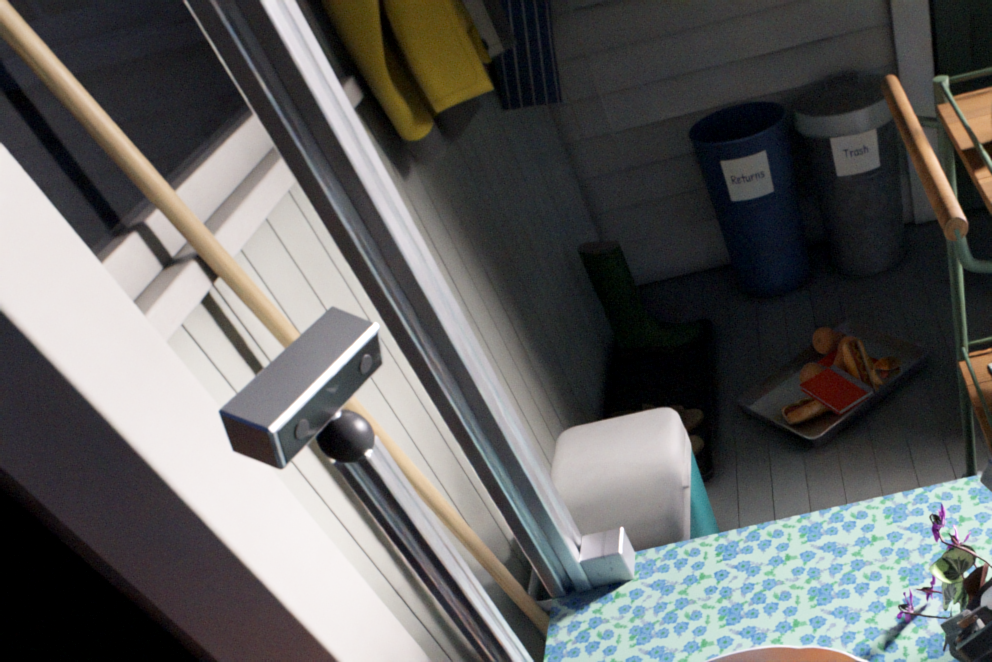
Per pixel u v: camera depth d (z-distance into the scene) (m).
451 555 0.529
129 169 0.842
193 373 0.901
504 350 1.760
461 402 0.666
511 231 1.941
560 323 2.161
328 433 0.445
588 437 1.705
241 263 1.010
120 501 0.773
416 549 0.511
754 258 2.543
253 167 1.085
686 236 2.755
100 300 0.729
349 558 1.104
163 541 0.809
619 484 1.584
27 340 0.661
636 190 2.644
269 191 1.056
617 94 2.458
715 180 2.395
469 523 1.454
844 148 2.334
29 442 0.722
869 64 2.459
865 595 0.744
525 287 1.959
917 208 2.734
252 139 1.093
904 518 0.798
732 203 2.425
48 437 0.721
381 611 1.044
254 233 1.045
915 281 2.542
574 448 1.689
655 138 2.547
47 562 2.330
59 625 2.210
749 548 0.810
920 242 2.695
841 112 2.264
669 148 2.568
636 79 2.430
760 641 0.731
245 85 0.496
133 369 0.749
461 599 0.538
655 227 2.729
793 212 2.499
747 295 2.676
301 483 1.039
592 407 2.293
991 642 0.520
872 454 2.048
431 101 1.374
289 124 0.515
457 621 0.552
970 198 2.728
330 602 0.952
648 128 2.529
